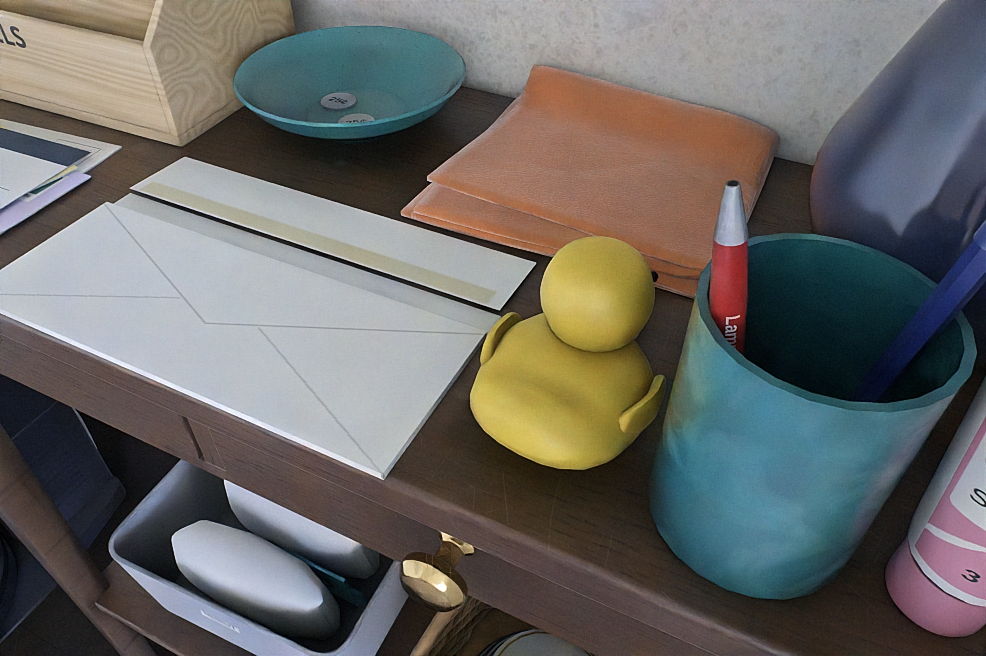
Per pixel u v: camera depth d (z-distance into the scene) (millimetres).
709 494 230
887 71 288
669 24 465
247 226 402
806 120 464
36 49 468
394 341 338
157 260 380
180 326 344
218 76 481
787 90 458
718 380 205
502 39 522
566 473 290
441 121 497
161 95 447
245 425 311
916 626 245
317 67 516
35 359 454
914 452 203
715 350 202
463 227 399
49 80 483
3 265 383
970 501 208
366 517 383
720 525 233
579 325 267
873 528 272
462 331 343
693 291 362
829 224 303
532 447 262
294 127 429
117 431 1319
